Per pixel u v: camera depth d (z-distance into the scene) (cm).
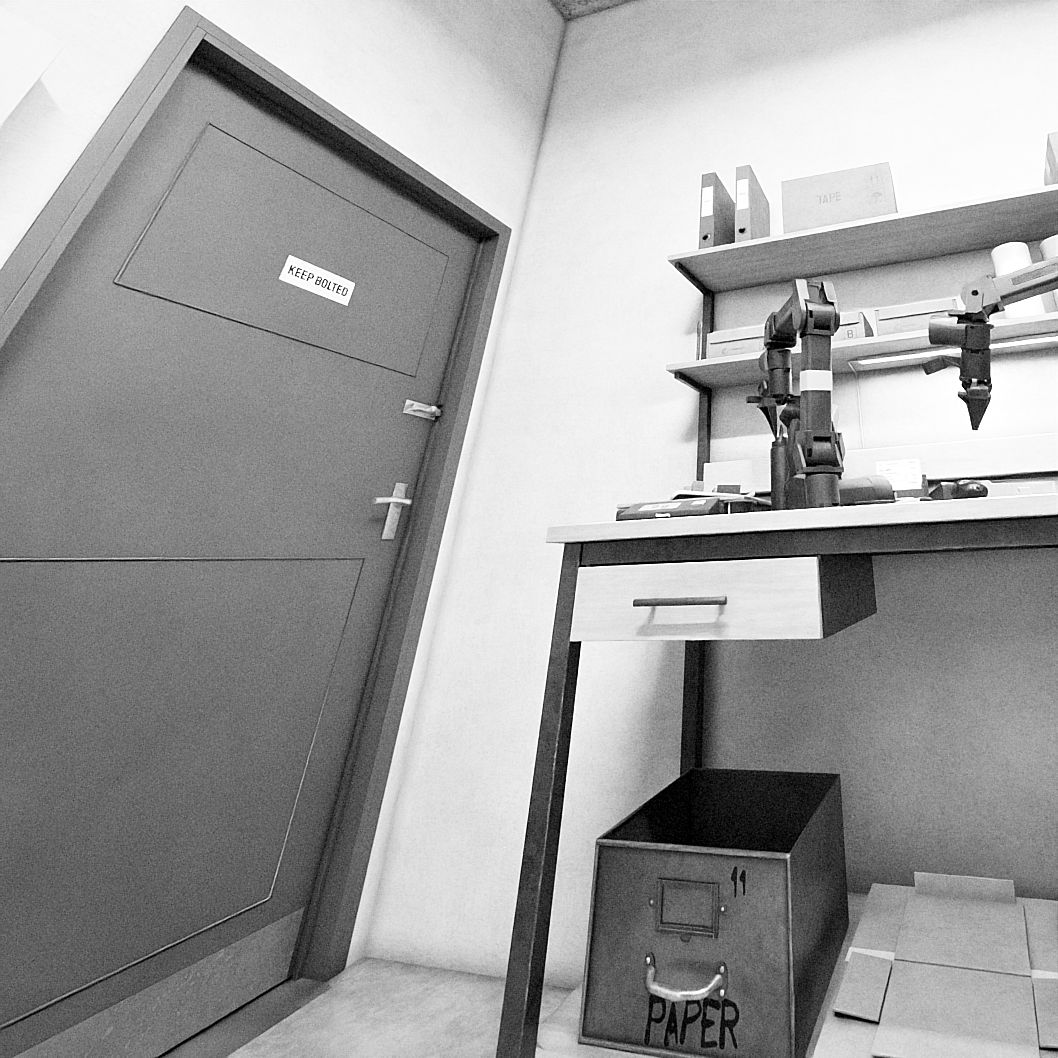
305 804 143.9
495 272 224.8
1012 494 104.7
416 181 197.8
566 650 102.7
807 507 103.0
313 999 129.4
